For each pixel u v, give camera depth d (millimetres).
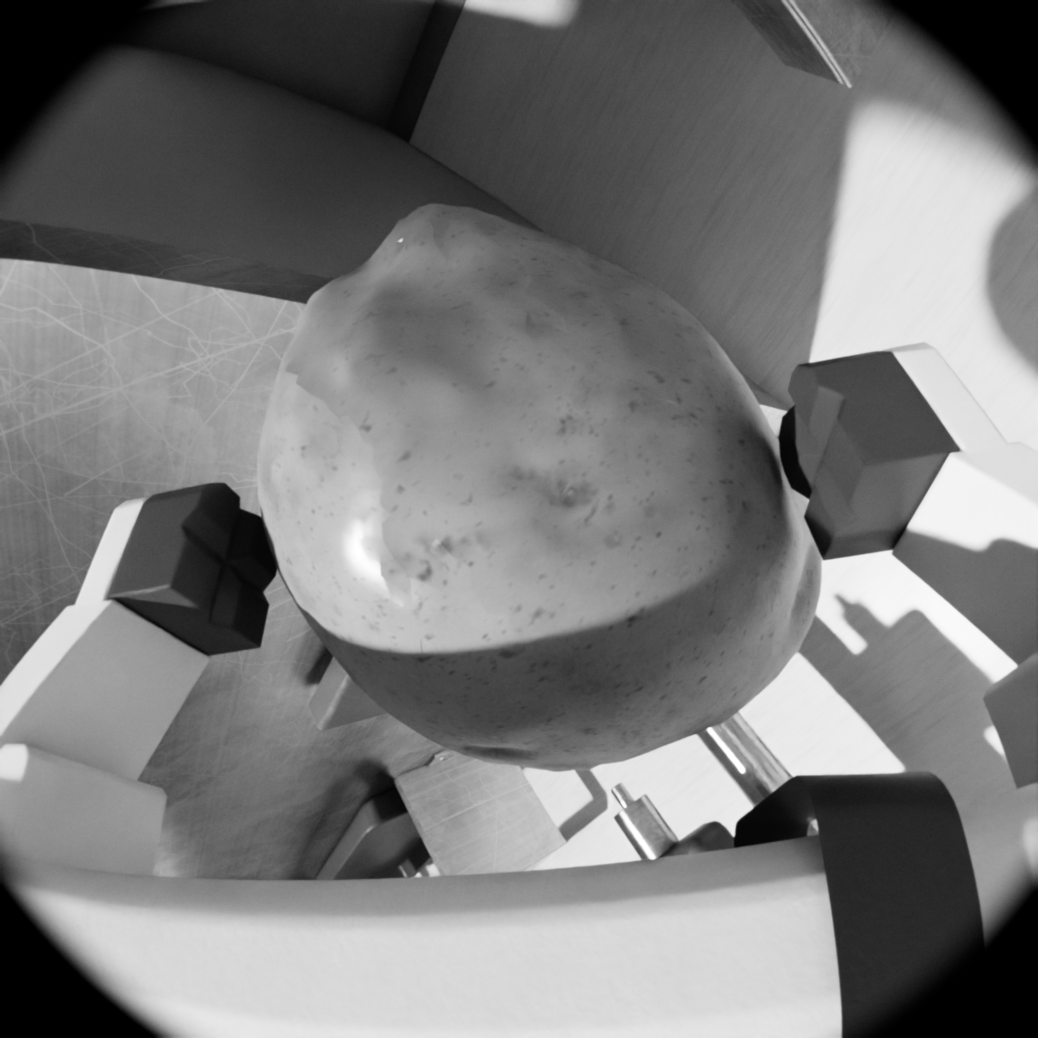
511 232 67
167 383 166
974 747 375
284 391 60
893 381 53
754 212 482
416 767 578
